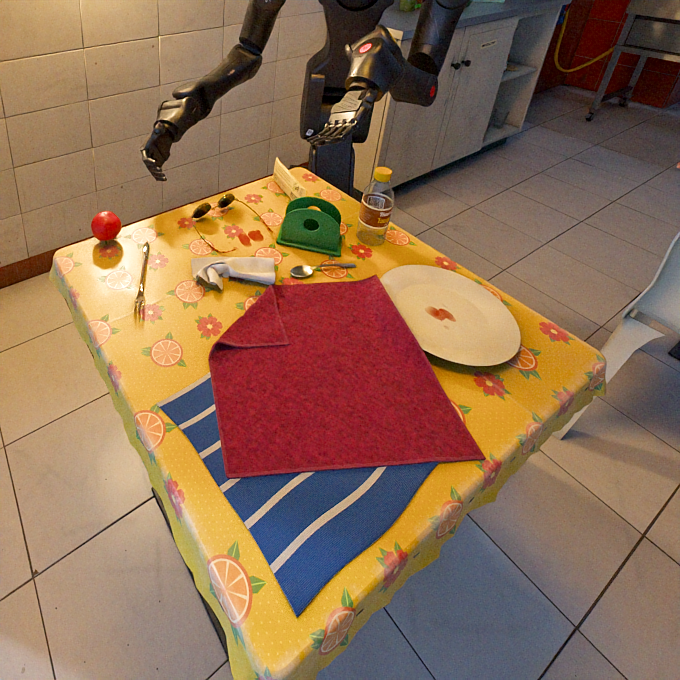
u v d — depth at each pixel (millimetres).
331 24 1340
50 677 976
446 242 2160
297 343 788
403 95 1227
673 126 3225
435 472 617
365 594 514
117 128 1931
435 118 2348
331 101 1491
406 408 689
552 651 1009
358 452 634
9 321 1772
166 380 734
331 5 1312
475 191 2531
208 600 547
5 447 1367
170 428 667
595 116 3378
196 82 1333
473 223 2284
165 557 1140
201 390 717
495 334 798
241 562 535
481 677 976
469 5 2359
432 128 2368
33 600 1077
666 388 1532
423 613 1058
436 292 885
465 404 698
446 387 721
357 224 1081
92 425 1420
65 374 1573
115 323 833
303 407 690
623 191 2527
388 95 2104
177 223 1090
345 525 565
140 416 683
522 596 1085
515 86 2907
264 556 539
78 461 1331
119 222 1014
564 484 1284
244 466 619
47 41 1660
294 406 691
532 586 1100
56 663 993
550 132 3154
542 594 1089
